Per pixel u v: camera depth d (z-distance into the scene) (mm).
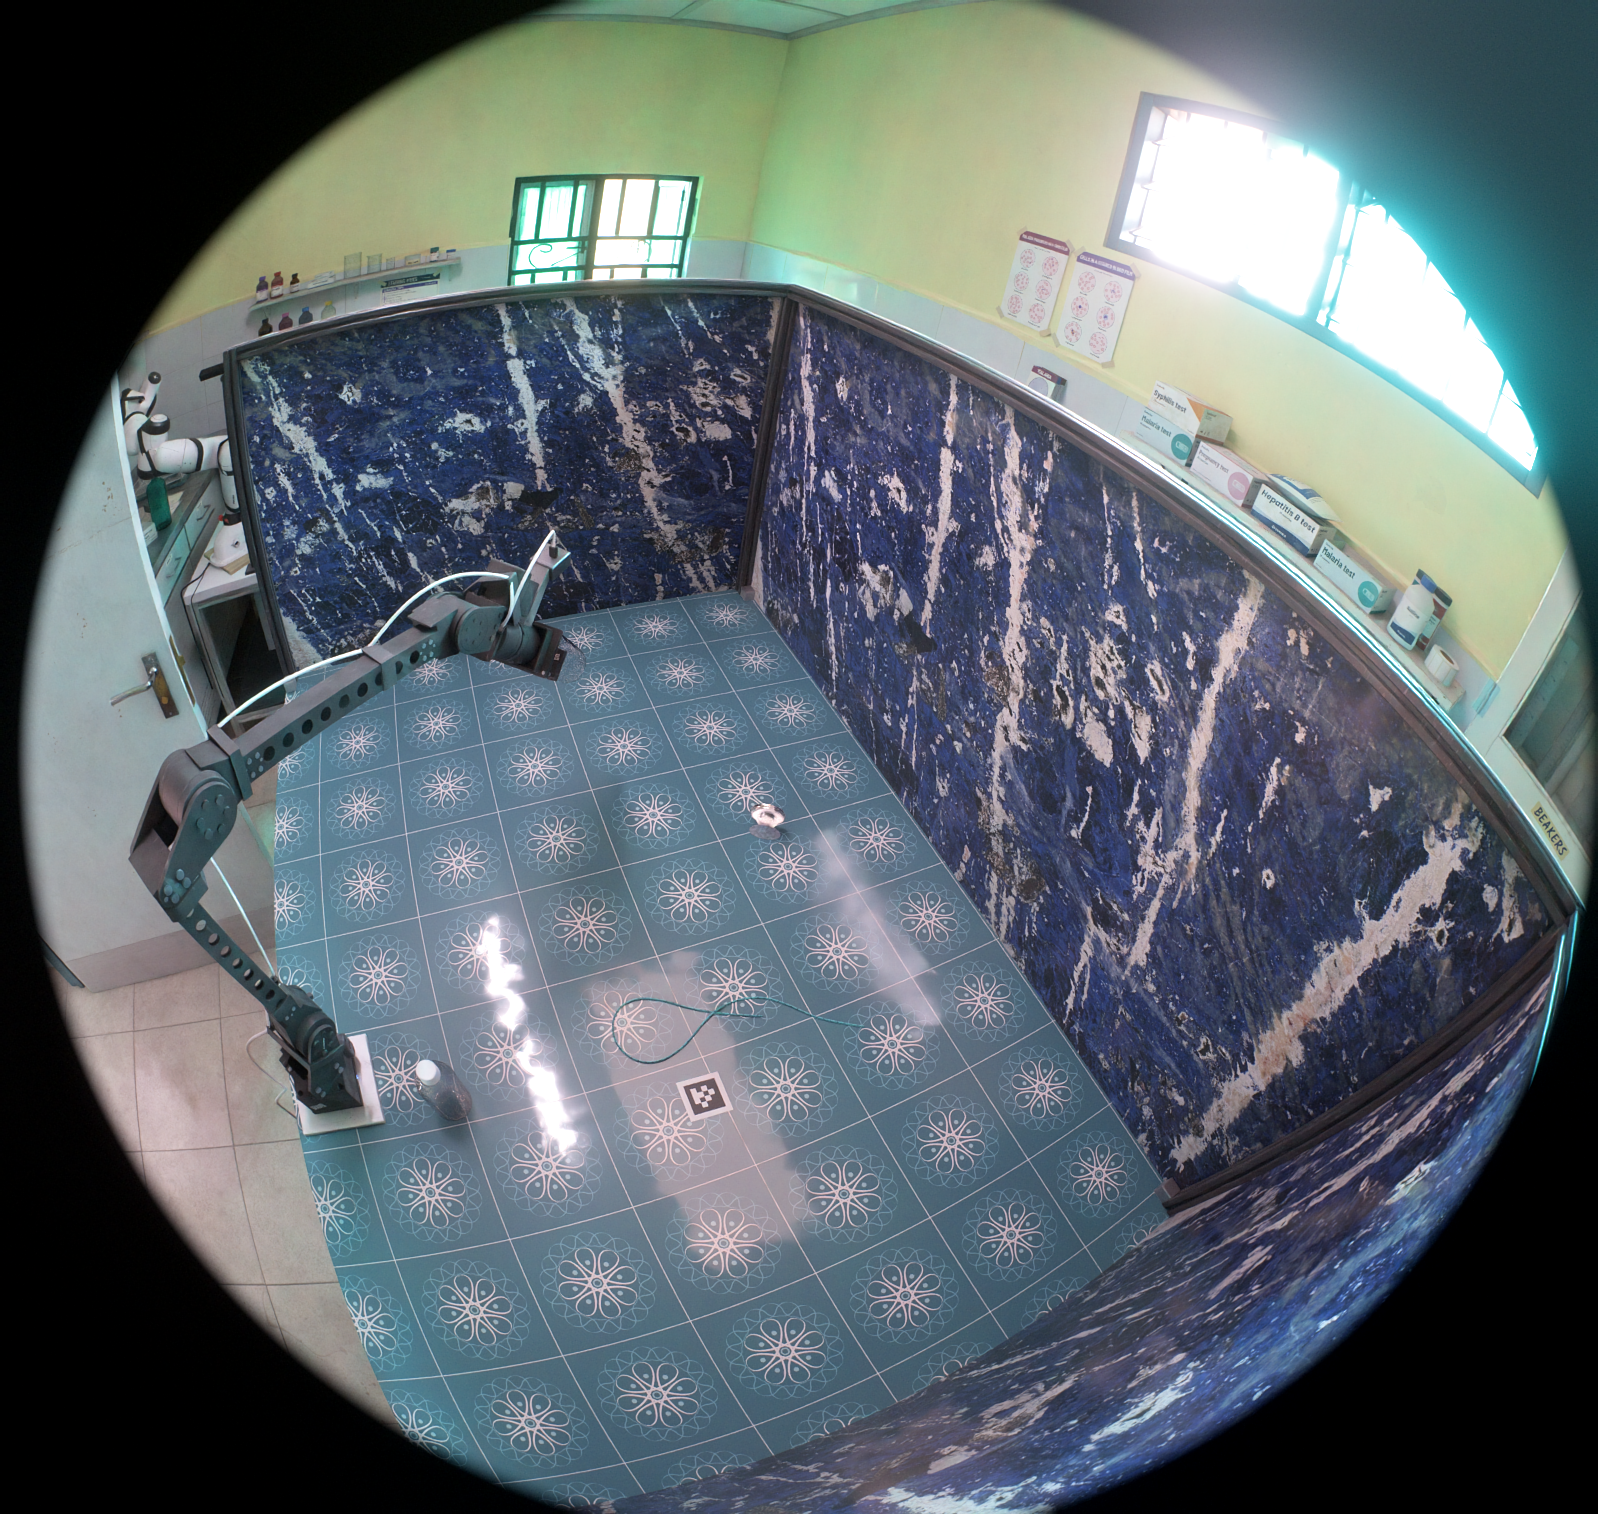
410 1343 546
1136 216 1281
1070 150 1296
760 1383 626
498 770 1272
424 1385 505
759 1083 953
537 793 1253
